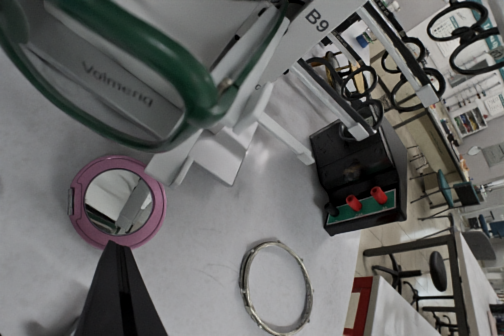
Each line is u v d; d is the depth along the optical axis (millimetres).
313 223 271
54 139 140
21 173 121
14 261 105
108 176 142
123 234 135
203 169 189
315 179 305
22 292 102
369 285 376
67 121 150
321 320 224
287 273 222
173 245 168
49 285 111
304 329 207
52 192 130
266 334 183
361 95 236
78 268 124
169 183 104
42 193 125
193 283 166
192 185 197
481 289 1179
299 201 270
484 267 5706
